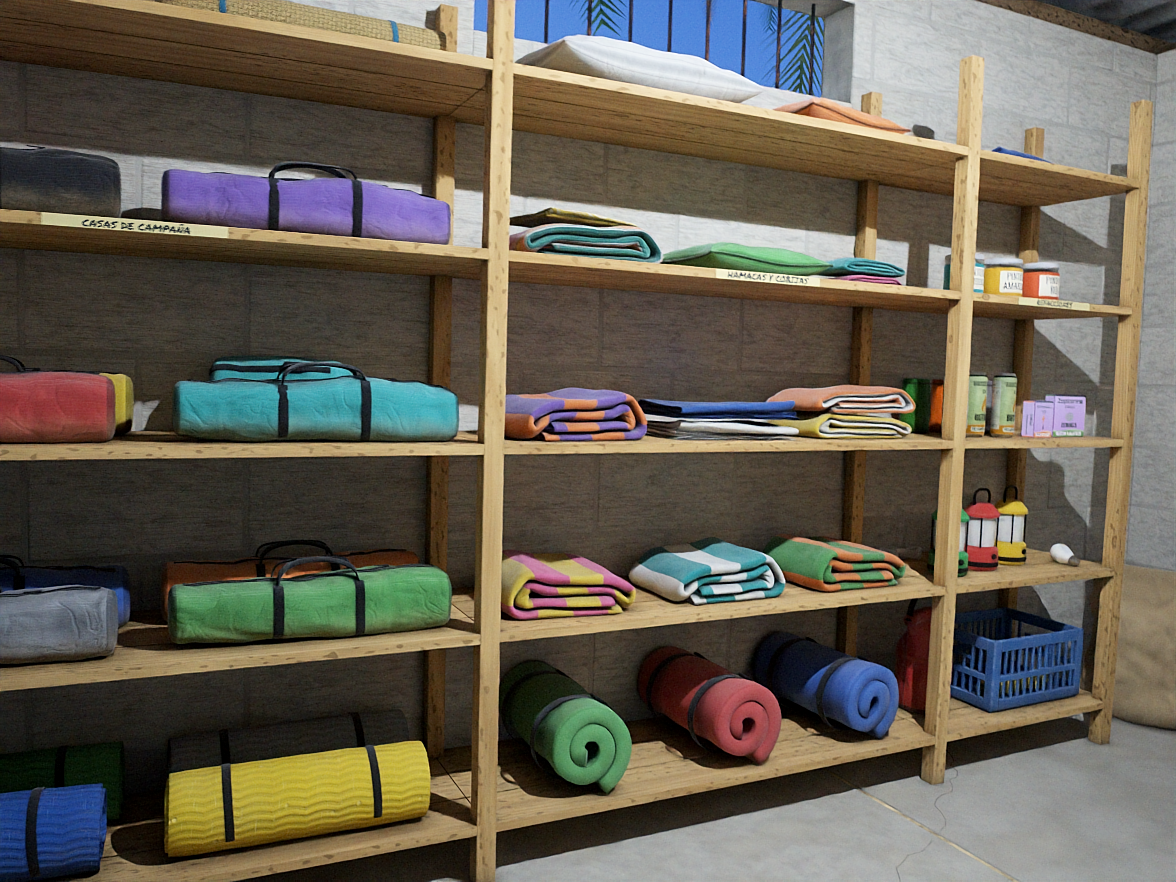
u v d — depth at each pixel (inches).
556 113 85.83
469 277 89.86
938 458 120.74
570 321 96.85
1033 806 96.32
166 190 67.13
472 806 79.13
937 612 100.47
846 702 96.29
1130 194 109.48
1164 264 133.45
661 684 98.24
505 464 94.93
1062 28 124.82
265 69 74.85
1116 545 111.51
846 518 113.53
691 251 90.19
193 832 69.81
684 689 94.70
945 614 99.81
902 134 92.28
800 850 86.39
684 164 101.20
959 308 97.56
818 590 96.60
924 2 114.03
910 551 114.33
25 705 77.90
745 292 97.28
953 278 98.25
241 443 70.18
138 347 79.59
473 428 93.18
